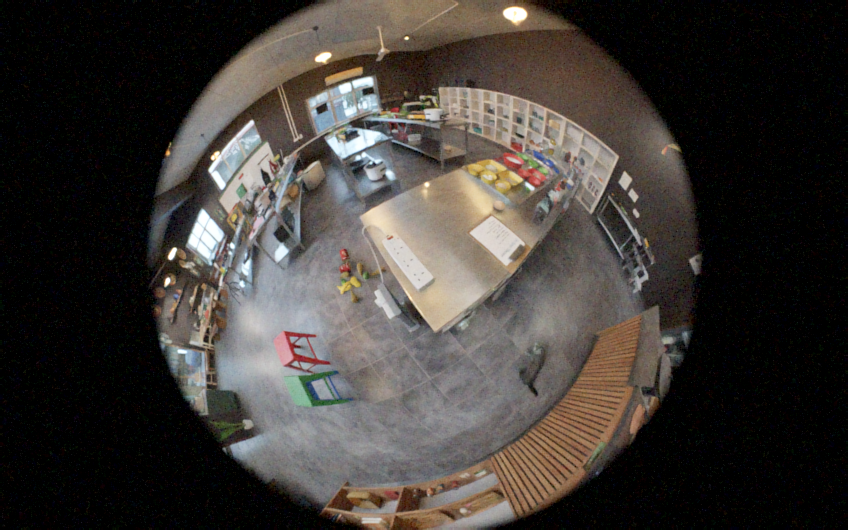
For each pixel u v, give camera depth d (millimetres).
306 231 1929
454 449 500
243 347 867
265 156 1816
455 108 3202
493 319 1197
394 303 837
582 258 1318
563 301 1138
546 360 889
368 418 766
